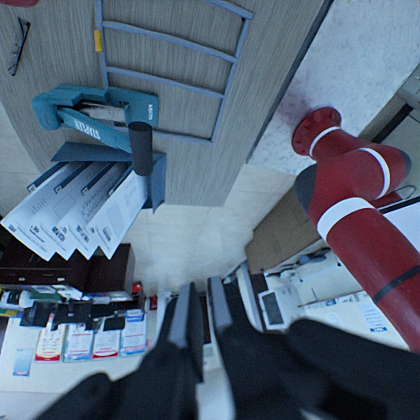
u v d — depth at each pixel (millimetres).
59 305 1964
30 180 1286
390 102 1241
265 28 318
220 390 3543
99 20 250
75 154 421
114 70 324
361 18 326
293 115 543
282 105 509
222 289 70
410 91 804
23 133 389
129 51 314
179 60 346
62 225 332
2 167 1120
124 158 468
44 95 270
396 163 305
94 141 460
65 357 4318
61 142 439
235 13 283
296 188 392
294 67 441
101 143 470
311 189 339
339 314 1820
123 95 368
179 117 453
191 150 548
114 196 417
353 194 283
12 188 1301
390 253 190
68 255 451
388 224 219
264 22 309
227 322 50
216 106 446
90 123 291
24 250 1568
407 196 1252
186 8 274
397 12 298
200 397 3319
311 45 381
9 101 319
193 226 2403
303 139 596
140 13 267
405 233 321
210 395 3351
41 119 283
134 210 584
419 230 313
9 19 203
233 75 377
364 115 574
